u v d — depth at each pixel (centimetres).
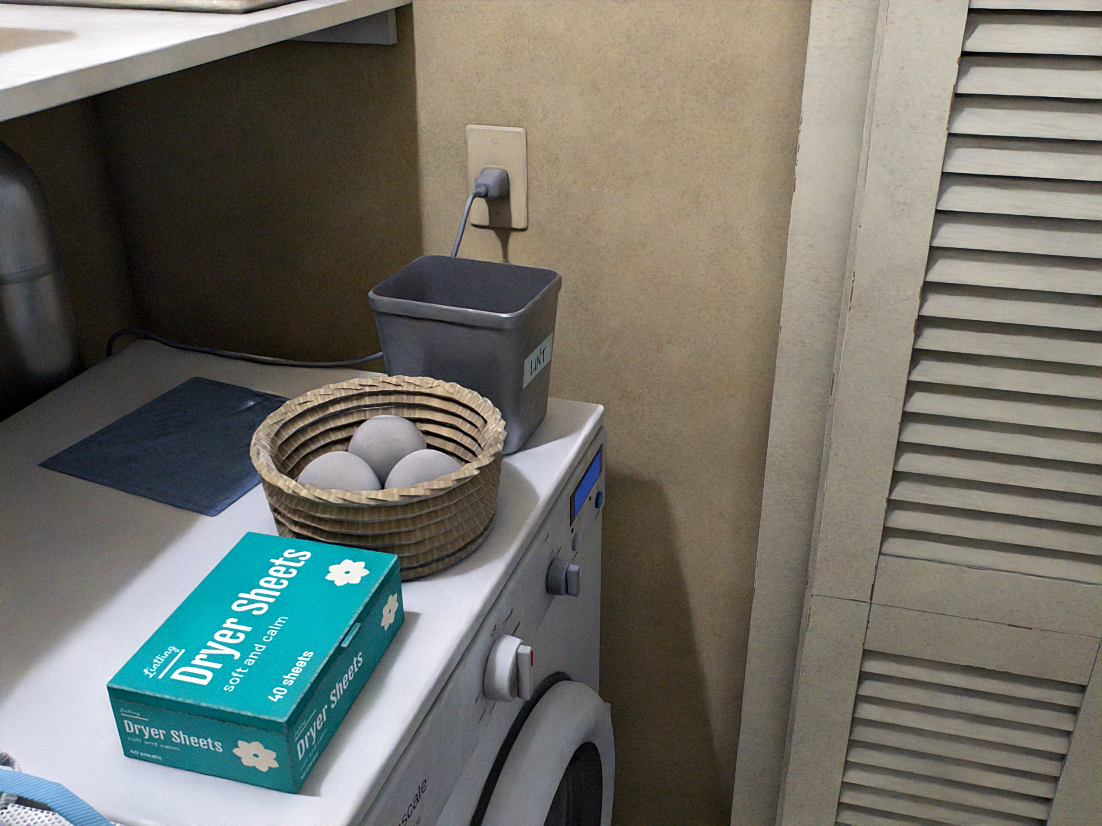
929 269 95.8
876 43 94.1
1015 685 113.4
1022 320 95.4
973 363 99.4
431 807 75.5
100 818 53.2
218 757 64.5
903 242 94.7
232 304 138.6
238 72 123.1
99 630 78.0
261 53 121.1
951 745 119.3
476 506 84.0
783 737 136.1
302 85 121.3
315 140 123.9
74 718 70.1
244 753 63.6
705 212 113.0
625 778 154.6
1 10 95.1
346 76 119.1
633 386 125.2
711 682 141.5
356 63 118.0
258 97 123.8
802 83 104.1
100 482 96.1
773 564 124.9
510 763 90.6
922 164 91.3
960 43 86.3
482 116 116.1
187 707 63.1
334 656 67.1
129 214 137.3
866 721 121.7
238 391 112.1
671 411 125.1
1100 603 105.6
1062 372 97.5
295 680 64.3
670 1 104.6
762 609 128.2
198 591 72.2
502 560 85.3
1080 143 89.0
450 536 82.6
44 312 113.3
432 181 121.5
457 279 105.2
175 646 67.2
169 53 77.5
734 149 109.1
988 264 94.8
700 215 113.3
